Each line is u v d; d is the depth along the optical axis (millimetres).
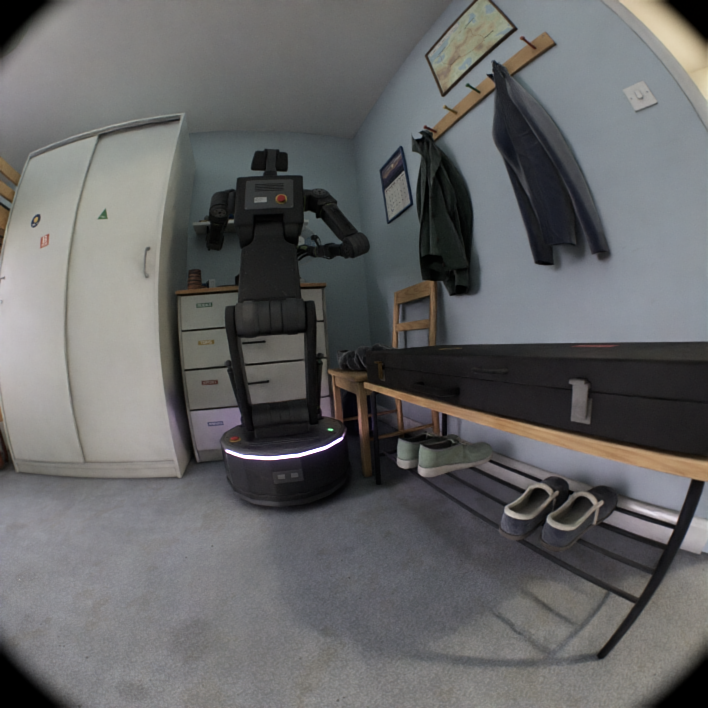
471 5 549
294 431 1050
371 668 289
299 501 891
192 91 1172
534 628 297
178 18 541
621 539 426
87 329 980
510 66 591
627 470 502
